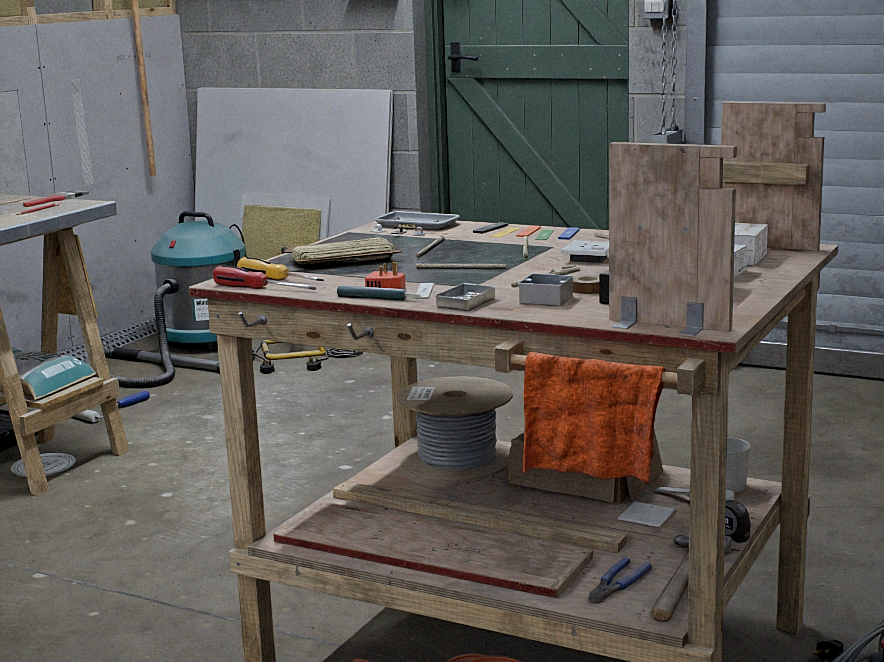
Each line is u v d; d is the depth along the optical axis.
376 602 2.327
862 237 4.142
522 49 4.767
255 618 2.503
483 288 2.183
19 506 3.439
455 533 2.422
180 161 5.348
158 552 3.133
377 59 4.887
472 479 2.723
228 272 2.309
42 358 3.646
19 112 4.550
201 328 4.750
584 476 2.580
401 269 2.405
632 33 4.402
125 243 5.099
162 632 2.747
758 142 2.443
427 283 2.282
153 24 5.123
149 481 3.580
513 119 4.879
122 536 3.230
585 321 2.014
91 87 4.852
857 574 2.897
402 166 4.953
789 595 2.638
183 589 2.938
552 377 1.985
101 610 2.853
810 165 2.409
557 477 2.609
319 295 2.236
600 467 1.974
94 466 3.705
